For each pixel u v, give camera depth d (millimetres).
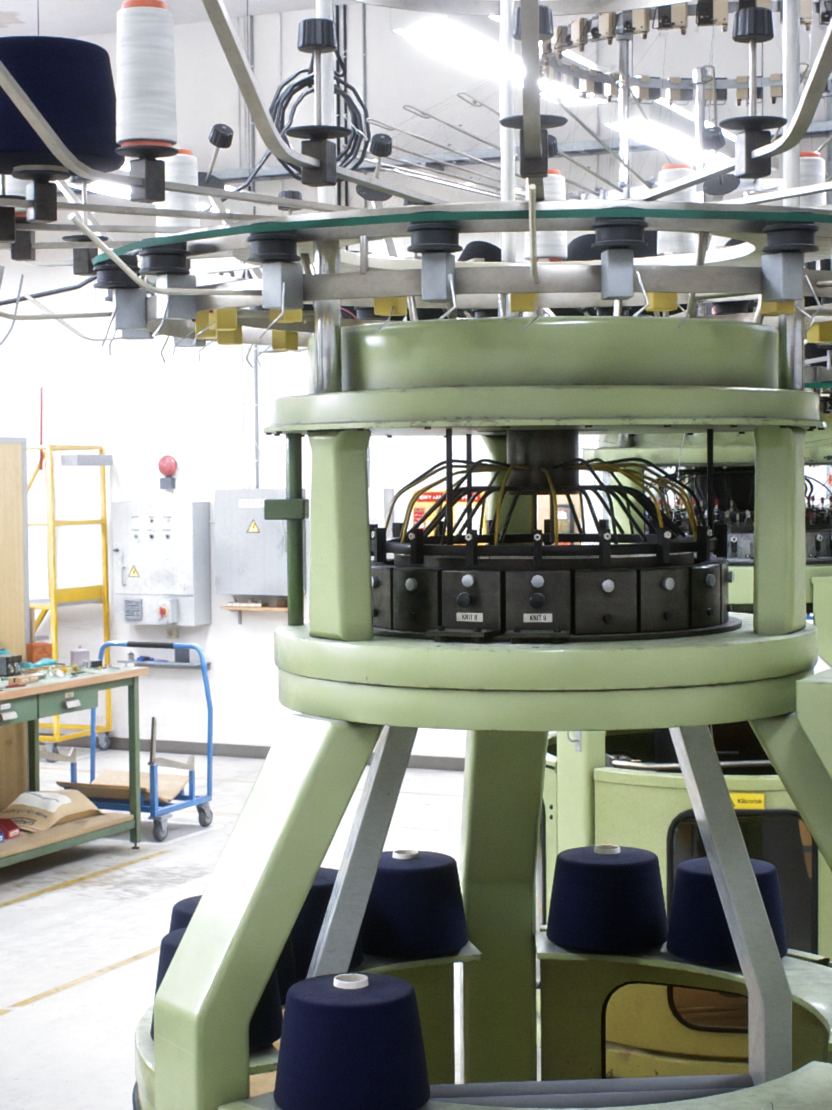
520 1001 3676
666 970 3669
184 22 12707
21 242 3098
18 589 9972
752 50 2269
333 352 2828
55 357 13287
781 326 2887
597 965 3710
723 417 2718
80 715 13331
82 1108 5793
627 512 2937
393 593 2916
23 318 2874
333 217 2531
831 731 2707
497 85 11864
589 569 2824
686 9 5602
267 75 12516
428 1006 3700
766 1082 2783
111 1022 6692
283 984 3159
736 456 5747
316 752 2787
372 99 12215
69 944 7799
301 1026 2621
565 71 6431
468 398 2672
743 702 2770
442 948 3480
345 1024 2596
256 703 12753
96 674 9411
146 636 13082
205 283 3319
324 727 2801
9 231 2852
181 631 12967
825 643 5763
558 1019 3725
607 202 2454
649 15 5664
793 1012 3518
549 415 2654
